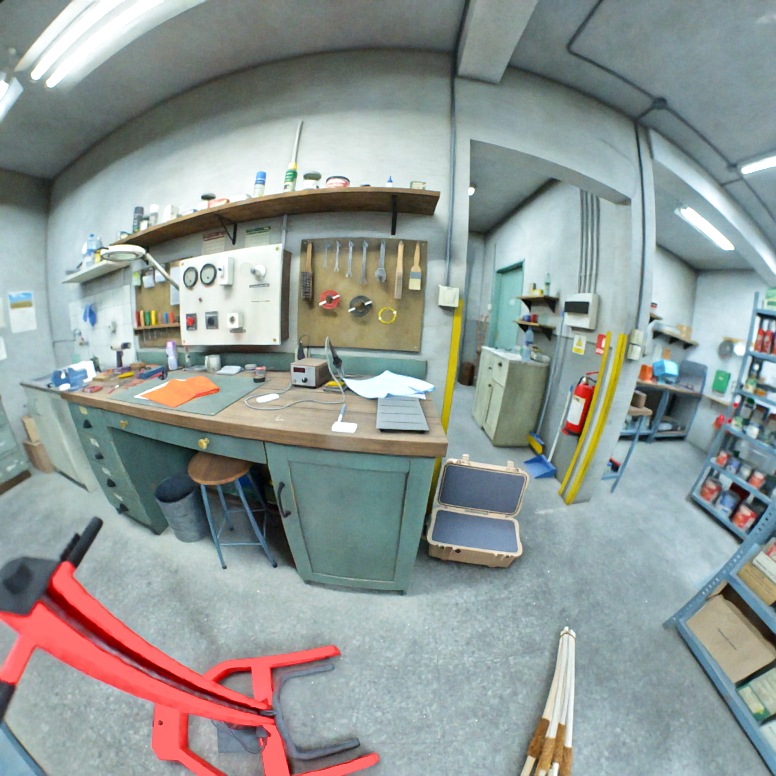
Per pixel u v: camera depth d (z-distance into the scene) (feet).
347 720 1.304
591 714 0.968
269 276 3.114
